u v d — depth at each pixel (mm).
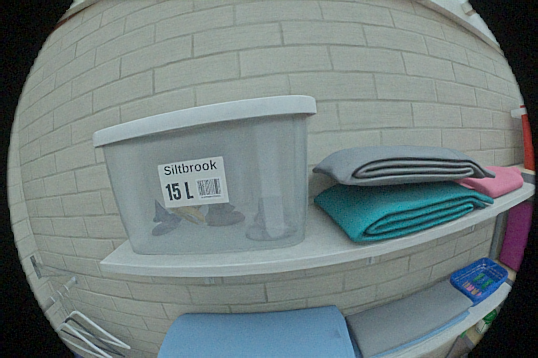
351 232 331
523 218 481
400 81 551
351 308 652
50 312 544
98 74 521
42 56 481
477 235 637
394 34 528
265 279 625
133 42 513
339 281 633
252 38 528
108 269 326
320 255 330
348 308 652
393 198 347
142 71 530
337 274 629
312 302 642
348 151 392
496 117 568
